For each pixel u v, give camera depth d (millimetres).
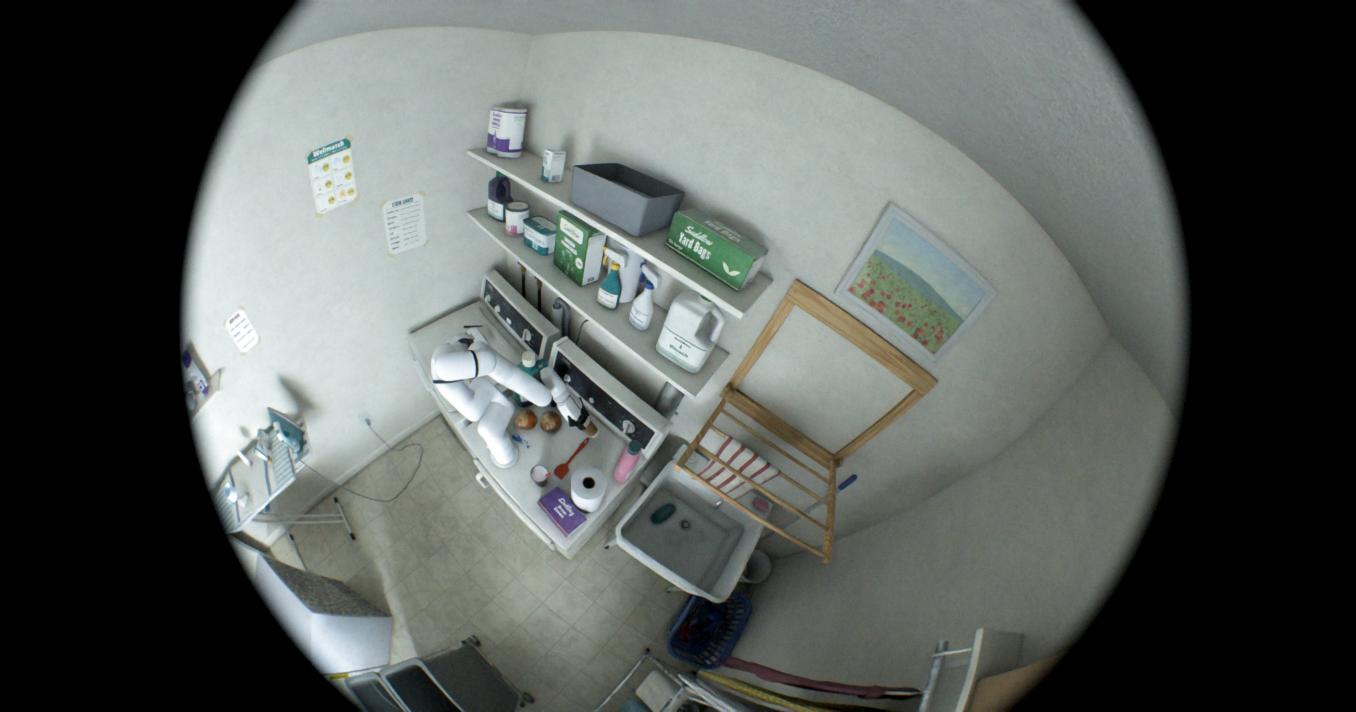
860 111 543
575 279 1087
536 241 1119
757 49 562
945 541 607
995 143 278
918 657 299
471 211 1251
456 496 1390
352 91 376
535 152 1168
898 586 638
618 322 1016
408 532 1036
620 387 1295
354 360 944
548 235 1089
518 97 1074
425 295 1263
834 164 644
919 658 292
